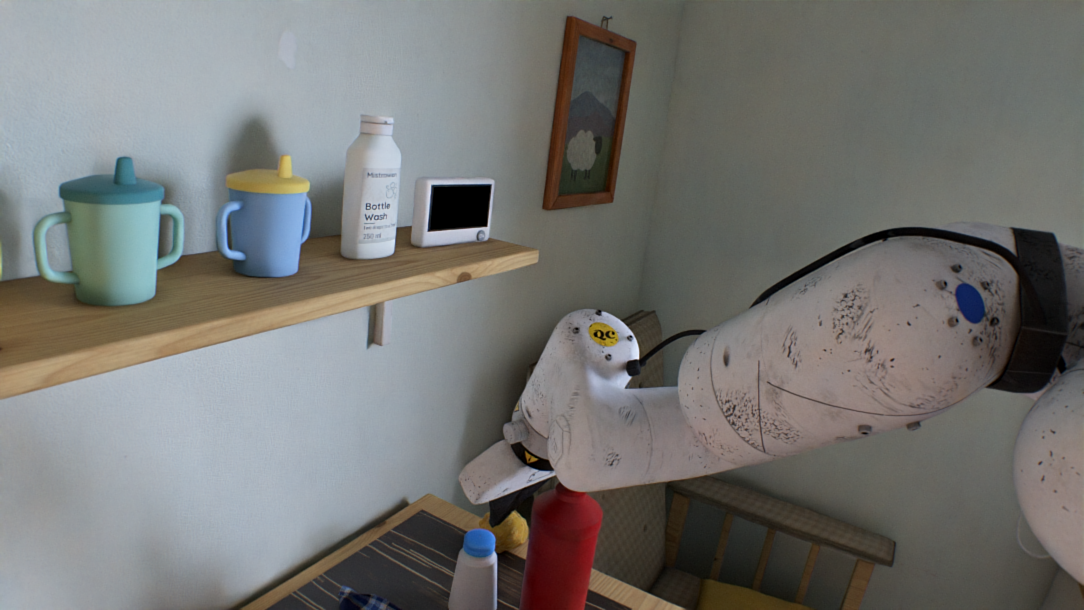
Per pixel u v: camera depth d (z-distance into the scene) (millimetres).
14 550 535
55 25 480
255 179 565
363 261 694
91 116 524
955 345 260
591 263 1479
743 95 1571
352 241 690
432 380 1058
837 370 283
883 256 282
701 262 1693
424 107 890
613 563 1375
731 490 1625
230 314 490
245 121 659
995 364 278
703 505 1798
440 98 914
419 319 992
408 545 932
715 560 1686
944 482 1479
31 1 459
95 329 424
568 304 1427
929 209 1410
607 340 540
